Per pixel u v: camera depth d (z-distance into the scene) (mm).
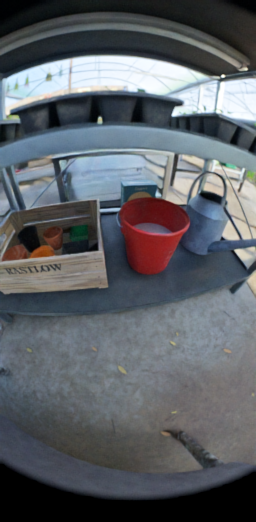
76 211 554
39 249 424
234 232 993
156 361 393
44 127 144
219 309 541
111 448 122
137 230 345
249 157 152
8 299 354
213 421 181
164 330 483
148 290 443
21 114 113
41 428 127
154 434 175
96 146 125
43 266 321
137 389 315
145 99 143
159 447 127
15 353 328
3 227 406
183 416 223
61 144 114
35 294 391
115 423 210
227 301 568
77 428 171
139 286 453
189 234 551
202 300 579
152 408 259
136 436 170
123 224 370
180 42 150
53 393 259
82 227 557
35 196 1311
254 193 2008
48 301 381
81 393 283
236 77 250
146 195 582
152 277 481
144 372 363
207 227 486
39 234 575
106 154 750
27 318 453
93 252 336
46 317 476
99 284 422
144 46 205
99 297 414
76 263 340
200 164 3180
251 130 170
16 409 151
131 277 477
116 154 768
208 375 335
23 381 256
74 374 332
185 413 232
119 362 387
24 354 339
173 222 487
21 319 442
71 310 372
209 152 146
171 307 557
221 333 457
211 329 475
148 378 346
